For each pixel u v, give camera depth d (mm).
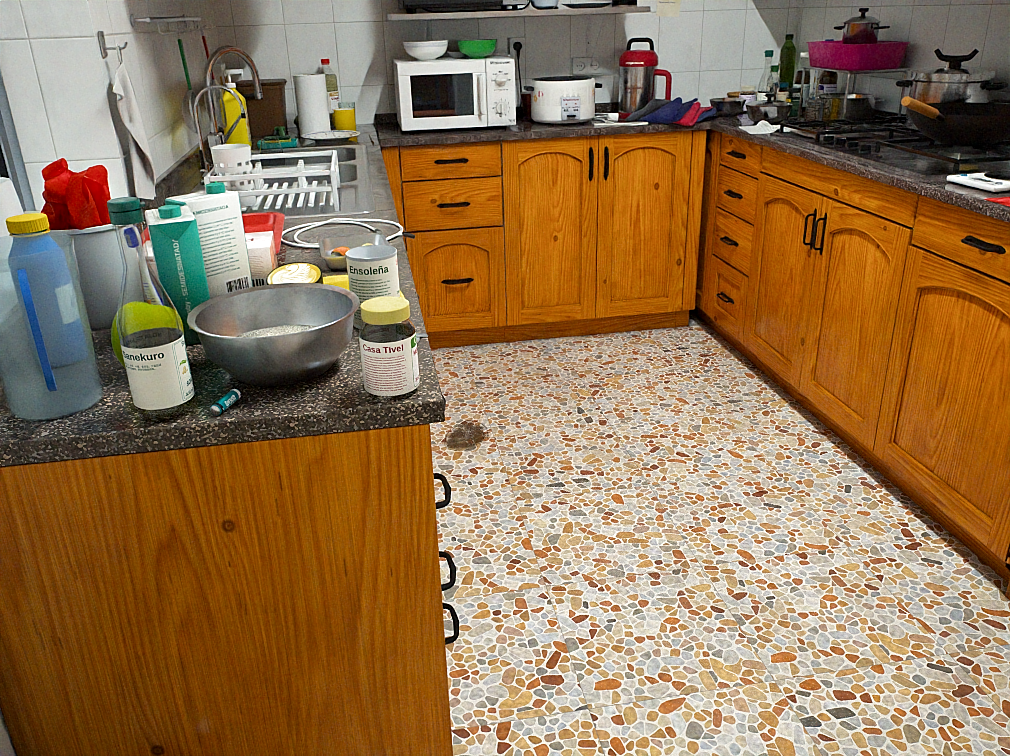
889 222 2289
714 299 3517
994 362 1952
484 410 3037
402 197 3290
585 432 2857
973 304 2007
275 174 1952
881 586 2063
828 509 2382
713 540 2260
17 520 980
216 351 1023
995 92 2632
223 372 1111
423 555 1094
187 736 1146
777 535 2273
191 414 995
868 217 2383
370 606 1112
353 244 1660
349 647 1132
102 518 997
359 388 1050
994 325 1941
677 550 2223
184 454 982
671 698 1749
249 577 1063
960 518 2115
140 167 1881
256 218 1871
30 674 1065
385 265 1212
